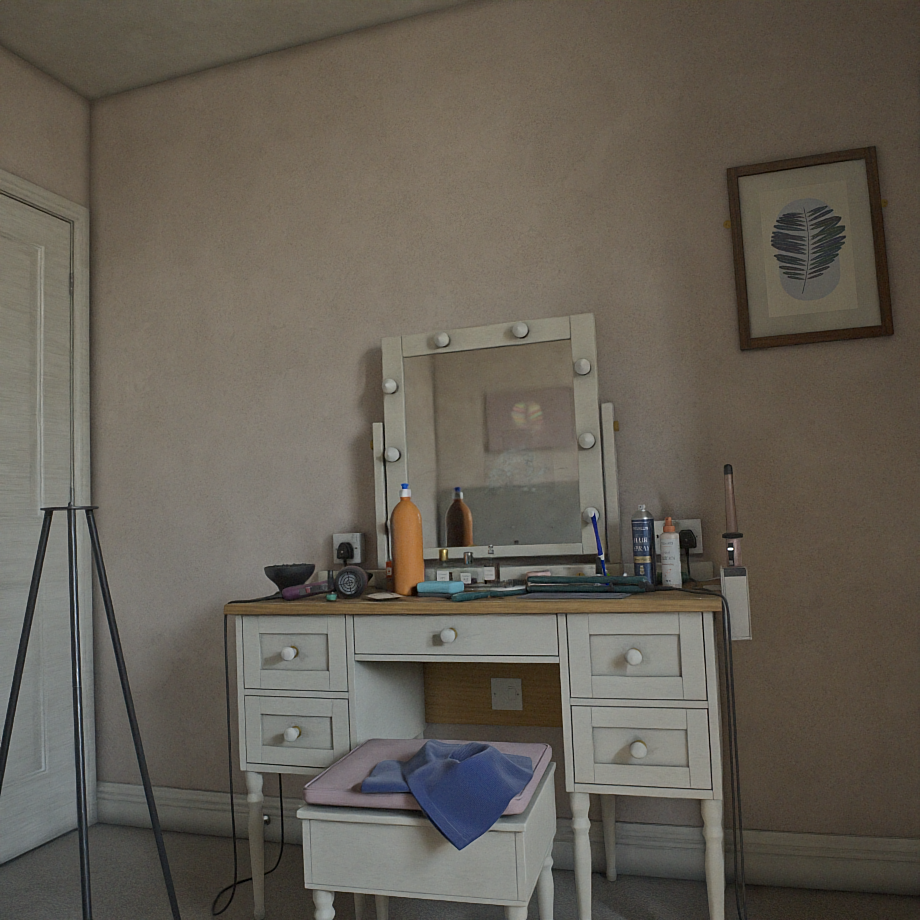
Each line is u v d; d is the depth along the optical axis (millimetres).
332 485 2358
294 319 2430
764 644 1967
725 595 1670
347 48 2428
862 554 1909
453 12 2325
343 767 1549
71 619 1494
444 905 1903
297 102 2472
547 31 2231
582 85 2191
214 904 1939
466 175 2282
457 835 1331
